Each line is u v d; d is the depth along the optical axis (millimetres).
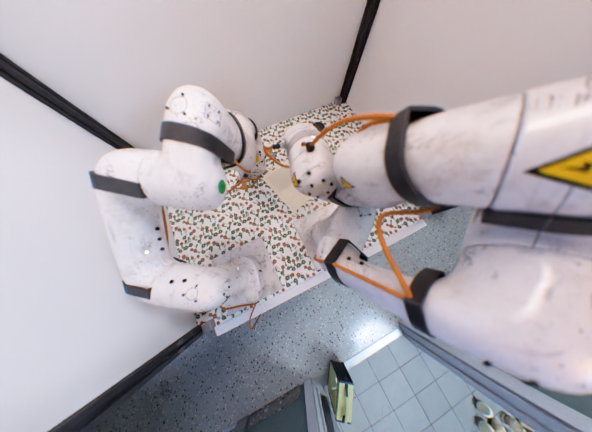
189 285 237
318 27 444
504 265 105
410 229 552
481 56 309
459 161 94
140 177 170
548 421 447
